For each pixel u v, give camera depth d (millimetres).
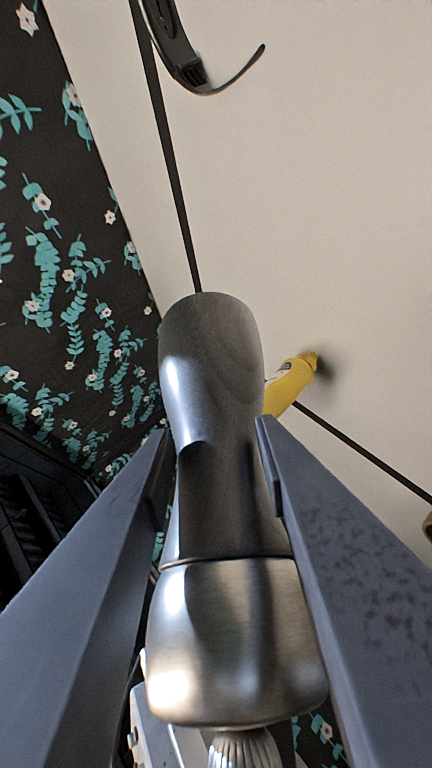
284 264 412
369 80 227
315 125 273
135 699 168
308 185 315
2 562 4486
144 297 862
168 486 85
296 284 420
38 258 607
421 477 498
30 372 740
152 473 77
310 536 50
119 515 62
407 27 196
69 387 851
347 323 398
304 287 413
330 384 515
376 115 237
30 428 837
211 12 275
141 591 60
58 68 476
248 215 403
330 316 413
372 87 228
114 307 805
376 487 634
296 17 234
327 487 60
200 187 435
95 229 654
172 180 471
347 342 421
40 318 684
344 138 263
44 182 548
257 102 298
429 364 348
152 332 959
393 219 276
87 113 522
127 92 419
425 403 389
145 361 1012
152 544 70
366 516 52
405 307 324
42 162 529
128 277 781
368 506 725
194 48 309
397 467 530
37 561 5548
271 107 291
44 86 475
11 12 415
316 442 706
